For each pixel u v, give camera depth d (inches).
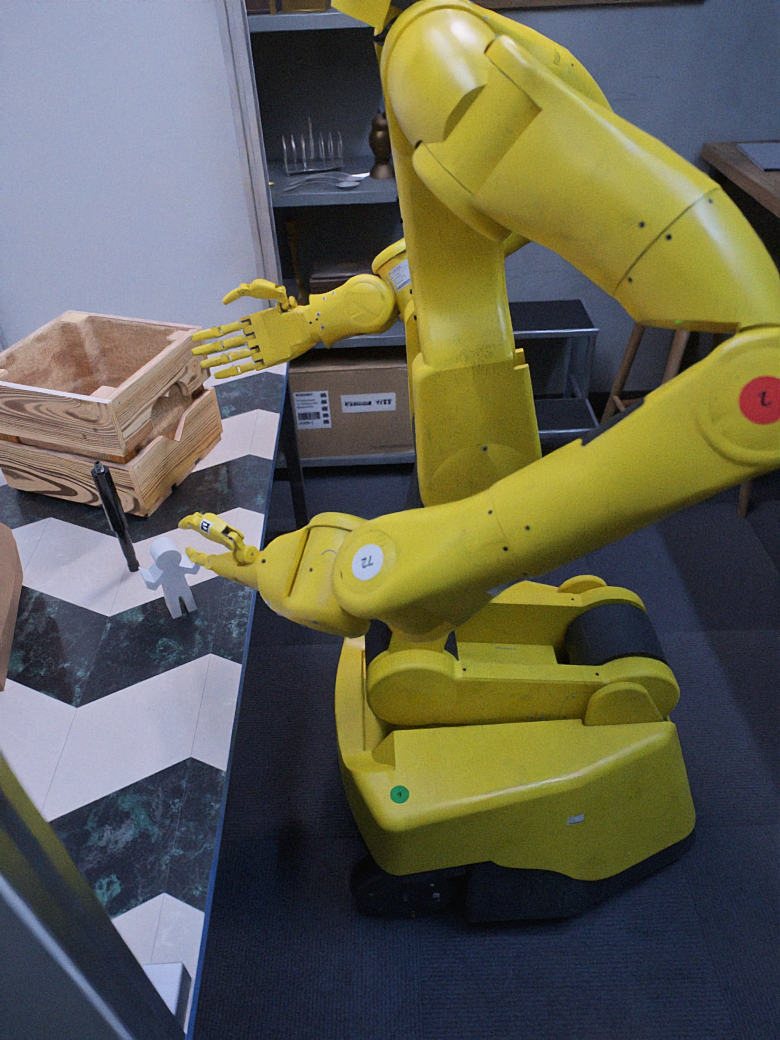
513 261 88.58
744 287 18.12
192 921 26.23
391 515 23.48
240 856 56.73
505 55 19.25
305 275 89.33
